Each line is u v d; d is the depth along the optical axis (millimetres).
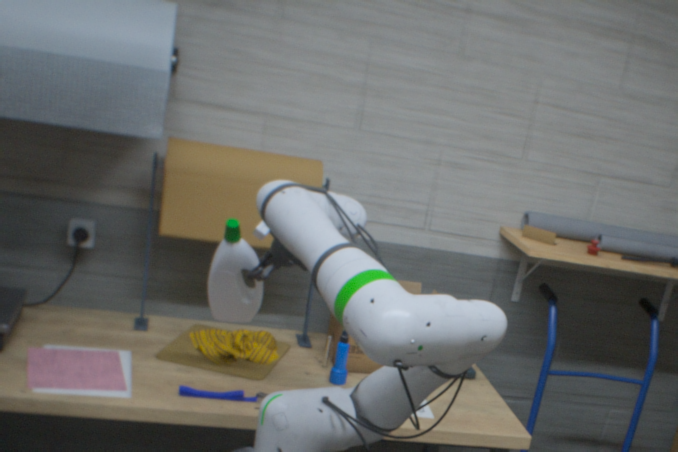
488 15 2482
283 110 2446
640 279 2957
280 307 2677
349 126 2511
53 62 1977
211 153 2306
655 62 2663
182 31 2295
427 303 1566
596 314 2968
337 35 2401
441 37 2474
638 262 2660
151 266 2526
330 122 2493
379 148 2558
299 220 1709
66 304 2505
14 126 2279
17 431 2617
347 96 2475
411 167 2606
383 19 2414
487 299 2843
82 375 2101
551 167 2719
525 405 3042
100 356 2226
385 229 2663
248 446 2155
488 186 2690
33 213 2382
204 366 2298
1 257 2405
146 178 2424
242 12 2316
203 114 2395
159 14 2039
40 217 2391
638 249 2718
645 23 2605
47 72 1989
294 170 2371
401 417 1881
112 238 2465
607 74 2641
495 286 2834
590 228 2758
